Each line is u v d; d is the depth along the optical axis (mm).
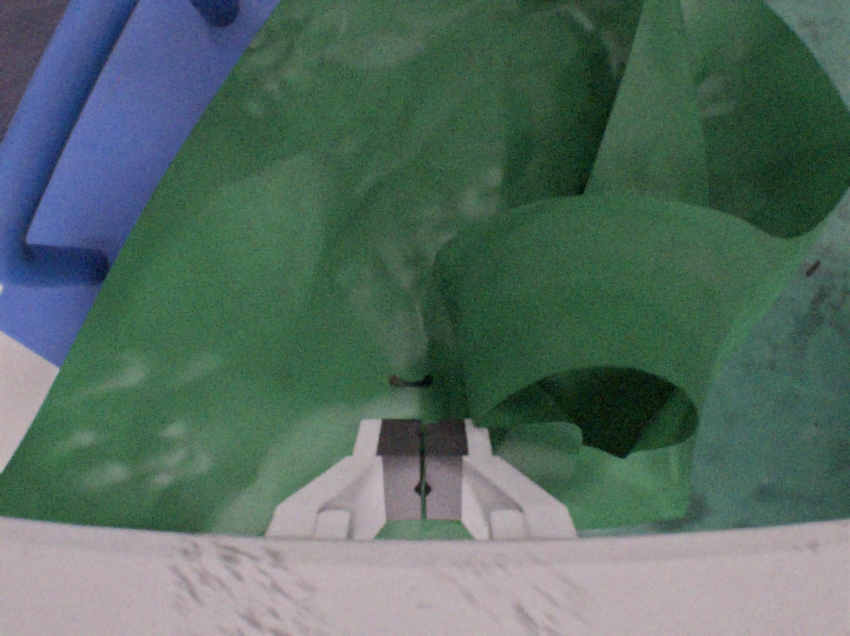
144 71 162
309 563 59
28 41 178
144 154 164
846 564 54
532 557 60
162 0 160
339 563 59
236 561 59
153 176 165
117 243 167
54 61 109
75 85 113
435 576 57
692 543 61
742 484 1072
